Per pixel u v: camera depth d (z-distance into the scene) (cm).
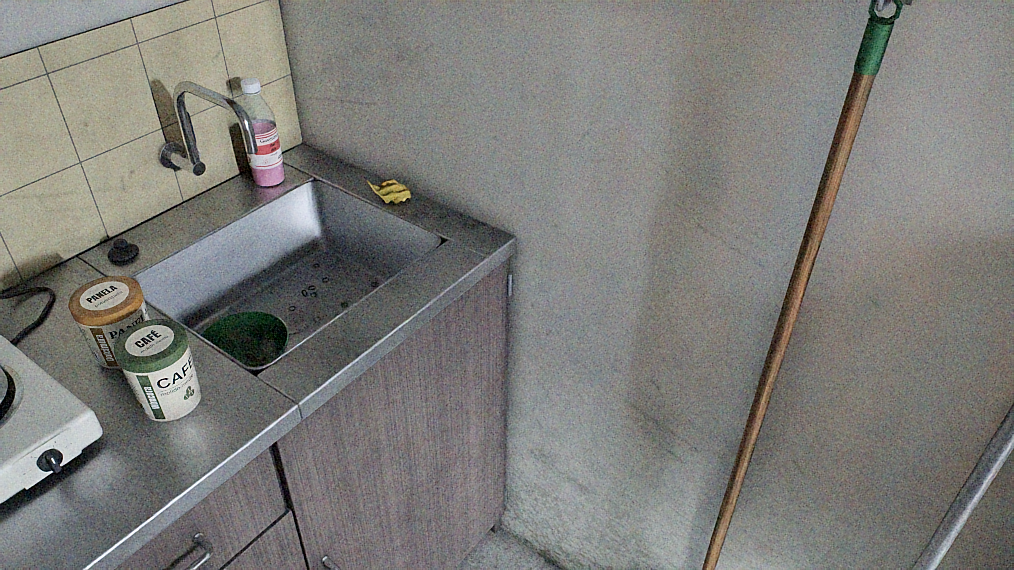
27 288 123.9
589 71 110.3
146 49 126.9
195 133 140.5
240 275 144.6
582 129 116.2
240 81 144.0
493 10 115.3
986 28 78.7
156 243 133.8
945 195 89.3
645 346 131.0
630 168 114.5
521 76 118.3
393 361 122.3
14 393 97.1
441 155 138.2
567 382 148.7
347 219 150.7
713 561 141.6
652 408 137.7
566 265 132.9
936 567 105.5
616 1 102.3
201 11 132.2
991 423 99.9
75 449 95.8
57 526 90.1
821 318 107.4
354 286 150.3
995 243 88.6
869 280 100.3
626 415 143.0
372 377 119.3
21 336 114.8
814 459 120.9
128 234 135.8
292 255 153.5
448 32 122.8
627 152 113.3
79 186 126.7
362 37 135.4
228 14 136.6
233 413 103.8
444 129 134.4
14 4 109.6
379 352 116.0
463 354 140.0
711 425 130.9
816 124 94.3
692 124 104.6
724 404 126.6
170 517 93.7
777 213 103.5
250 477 104.9
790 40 91.2
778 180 101.0
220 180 149.0
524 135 123.9
